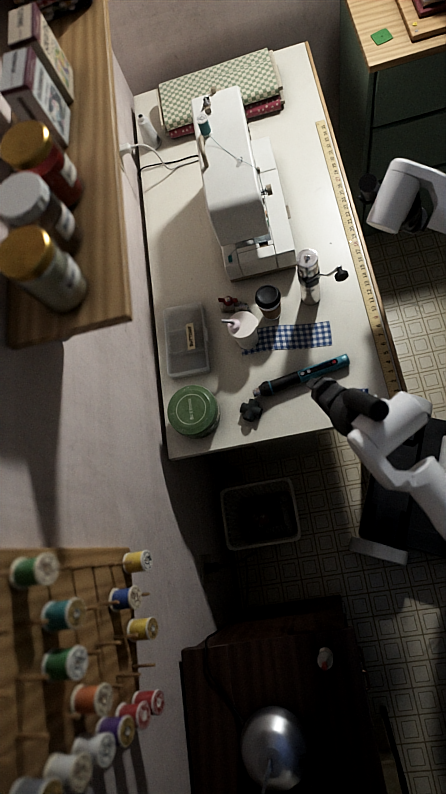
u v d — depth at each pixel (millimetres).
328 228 1319
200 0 1467
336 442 1876
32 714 543
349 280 1259
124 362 1106
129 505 971
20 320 666
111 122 746
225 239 1160
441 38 1285
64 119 747
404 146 1609
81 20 837
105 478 888
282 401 1199
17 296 680
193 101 1184
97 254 673
